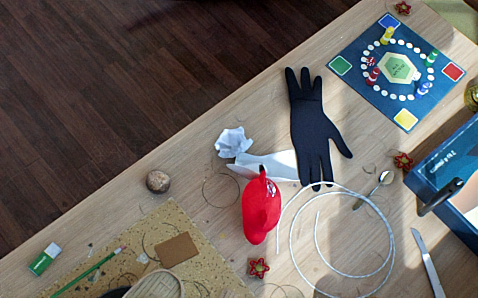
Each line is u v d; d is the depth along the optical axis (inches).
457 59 51.03
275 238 41.15
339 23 51.63
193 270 39.30
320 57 49.53
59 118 76.92
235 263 39.96
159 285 36.22
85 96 78.98
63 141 75.33
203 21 87.55
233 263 39.95
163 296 35.91
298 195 42.98
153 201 41.55
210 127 45.03
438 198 39.48
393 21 52.22
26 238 68.64
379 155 45.40
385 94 48.15
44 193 71.60
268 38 87.26
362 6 52.92
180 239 40.17
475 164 43.15
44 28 83.82
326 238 41.56
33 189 71.71
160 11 87.62
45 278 38.13
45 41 82.73
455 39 52.15
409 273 40.93
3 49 81.31
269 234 41.25
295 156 44.57
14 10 84.83
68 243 39.42
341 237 41.72
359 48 50.27
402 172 44.87
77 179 72.96
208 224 41.14
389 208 43.25
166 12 87.65
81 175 73.28
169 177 41.53
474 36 60.66
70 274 38.31
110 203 41.14
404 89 48.61
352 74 48.81
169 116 78.84
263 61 85.06
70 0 86.84
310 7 91.19
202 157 43.69
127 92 80.00
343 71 48.86
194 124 45.01
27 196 71.18
